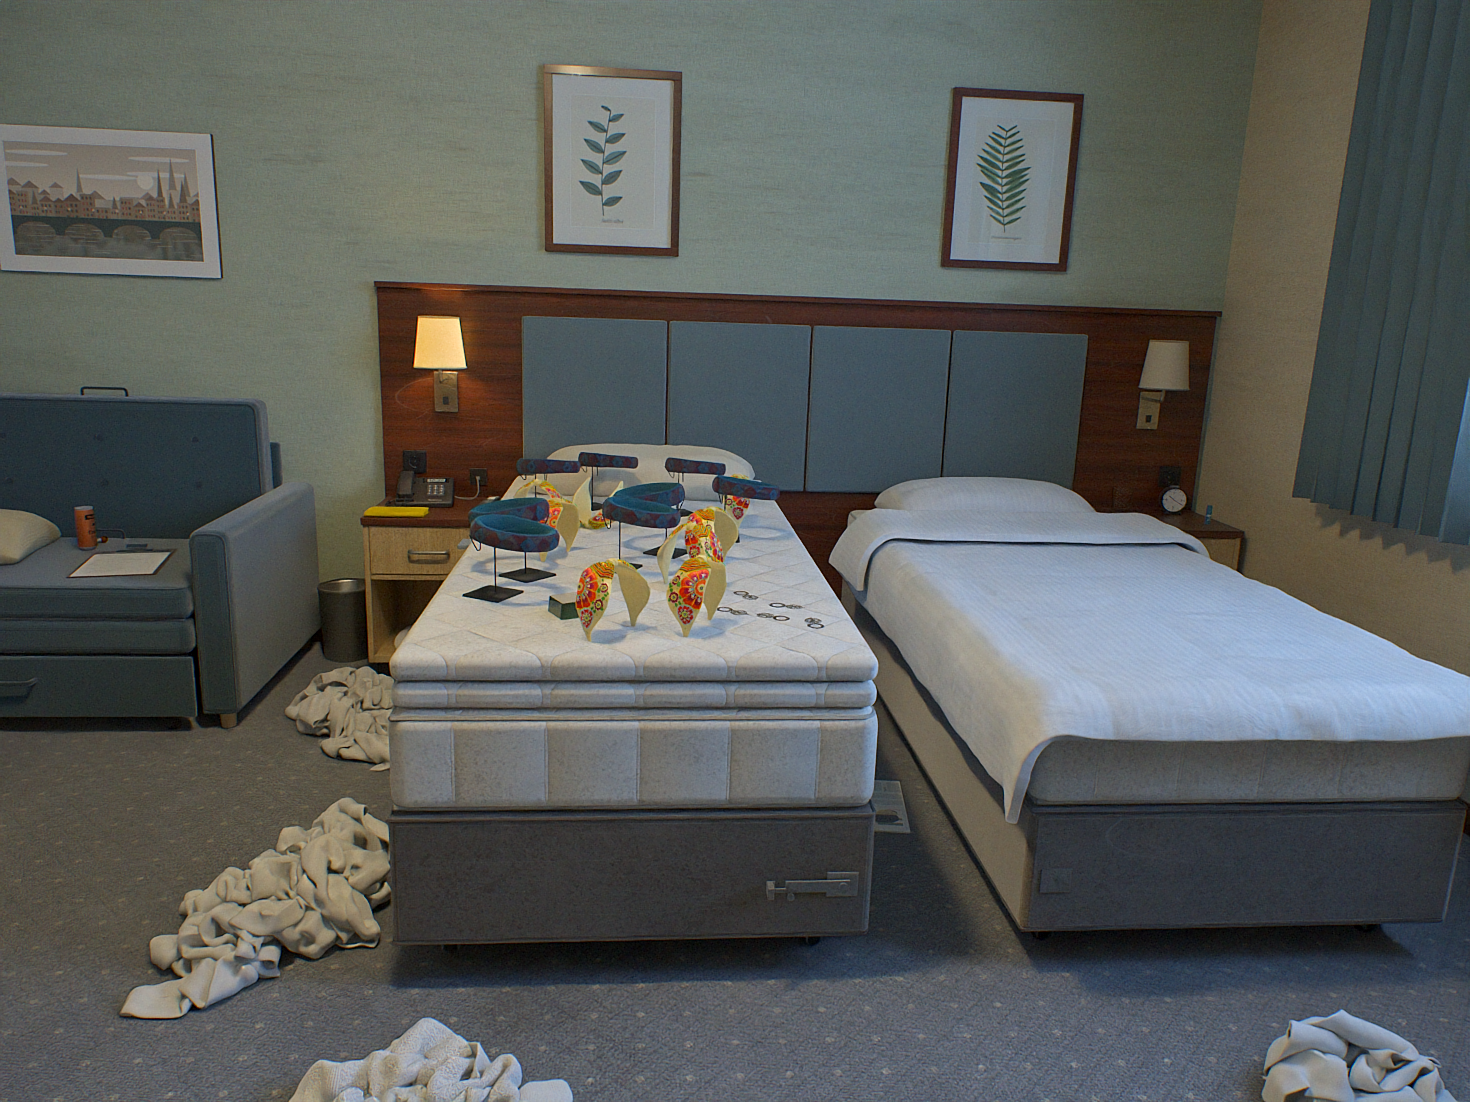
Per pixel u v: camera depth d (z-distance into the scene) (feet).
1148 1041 6.348
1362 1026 5.961
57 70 11.311
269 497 11.440
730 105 11.994
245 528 10.288
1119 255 12.772
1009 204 12.483
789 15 11.837
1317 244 11.210
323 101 11.610
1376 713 6.563
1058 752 6.626
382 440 12.486
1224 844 6.865
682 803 6.489
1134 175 12.573
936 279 12.641
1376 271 9.570
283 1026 6.213
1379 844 6.970
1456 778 6.928
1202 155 12.592
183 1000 6.313
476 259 12.124
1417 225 9.166
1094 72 12.268
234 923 6.582
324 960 6.834
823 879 6.661
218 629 9.987
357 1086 5.625
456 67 11.653
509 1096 5.476
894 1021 6.445
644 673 6.300
